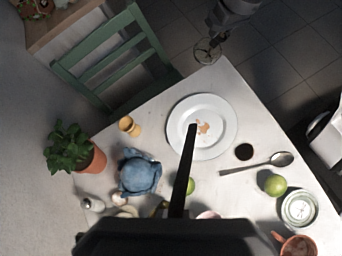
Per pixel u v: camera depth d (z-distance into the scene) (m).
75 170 0.722
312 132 0.742
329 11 1.534
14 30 0.938
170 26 1.925
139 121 0.803
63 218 0.656
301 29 1.558
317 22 1.536
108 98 1.436
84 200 0.667
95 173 0.770
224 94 0.743
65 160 0.628
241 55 1.633
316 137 0.716
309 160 1.120
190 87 0.788
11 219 0.478
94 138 0.837
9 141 0.612
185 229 0.138
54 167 0.600
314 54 1.468
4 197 0.495
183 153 0.261
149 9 2.079
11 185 0.537
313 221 0.529
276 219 0.580
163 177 0.713
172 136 0.729
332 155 0.680
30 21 1.040
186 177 0.214
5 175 0.535
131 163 0.622
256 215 0.599
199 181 0.677
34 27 1.001
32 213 0.553
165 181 0.707
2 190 0.500
